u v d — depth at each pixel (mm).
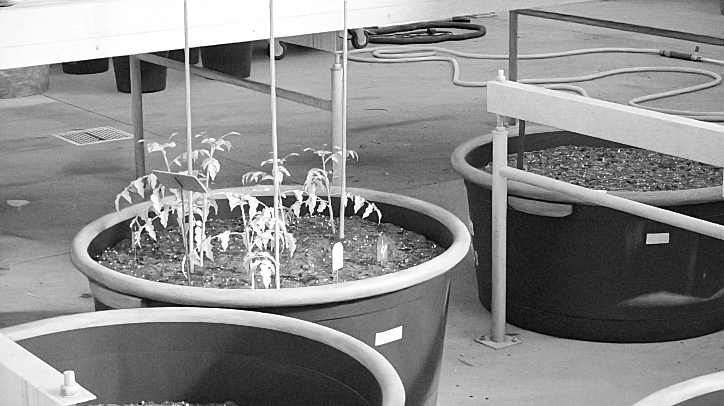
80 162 5563
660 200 3509
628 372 3489
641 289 3616
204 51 7111
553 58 7574
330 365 2632
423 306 3066
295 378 2697
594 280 3623
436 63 7482
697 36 5199
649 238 3571
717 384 2408
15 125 6205
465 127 6051
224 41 3775
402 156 5585
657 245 3580
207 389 2771
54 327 2710
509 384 3429
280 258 3271
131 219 3442
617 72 7124
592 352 3616
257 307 2864
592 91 6734
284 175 5332
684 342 3673
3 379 1826
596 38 8162
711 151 3022
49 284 4177
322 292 2870
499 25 8661
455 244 3135
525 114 3452
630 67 7300
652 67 7183
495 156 3567
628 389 3391
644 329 3654
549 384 3425
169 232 3469
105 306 3084
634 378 3453
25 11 3466
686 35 5236
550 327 3715
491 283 3835
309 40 4170
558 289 3666
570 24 8660
